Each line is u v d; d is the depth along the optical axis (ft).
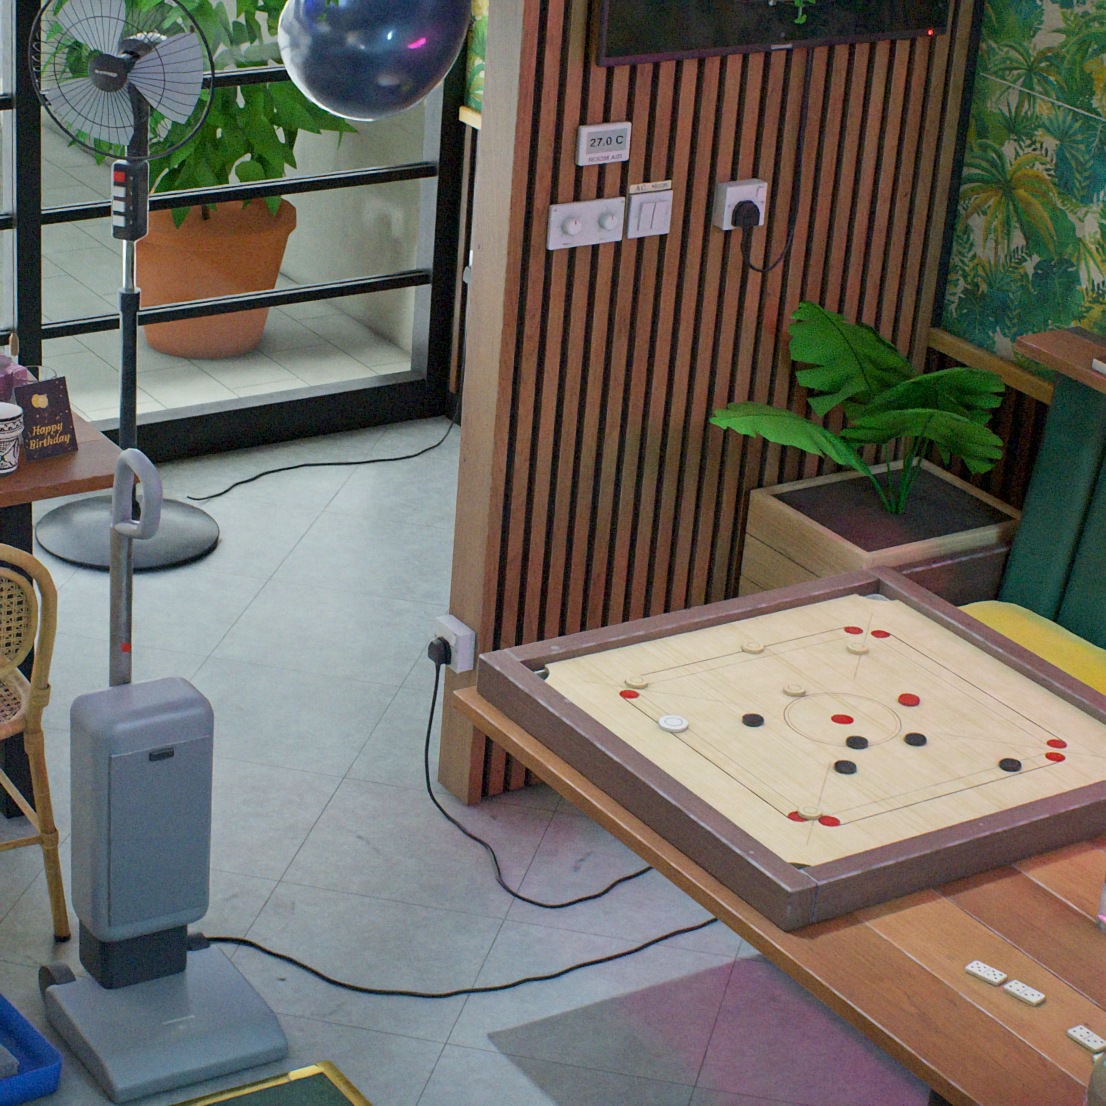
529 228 14.986
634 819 11.970
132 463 12.897
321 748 17.133
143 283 23.282
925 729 12.539
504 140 14.729
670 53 14.681
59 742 17.049
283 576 19.474
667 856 11.683
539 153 14.770
